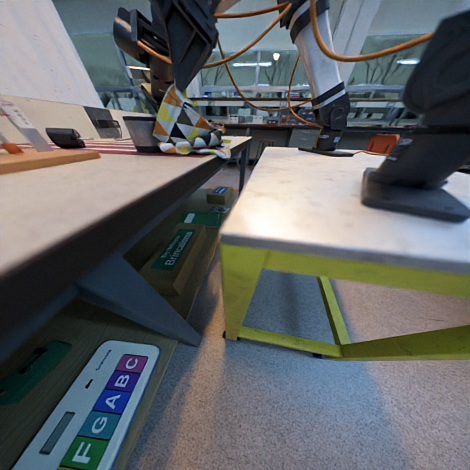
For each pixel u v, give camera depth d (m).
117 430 0.277
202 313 0.686
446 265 0.089
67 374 0.358
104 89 2.933
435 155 0.141
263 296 0.762
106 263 0.129
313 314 0.692
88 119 0.552
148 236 0.817
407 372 0.531
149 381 0.351
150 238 0.803
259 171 0.253
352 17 1.944
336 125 0.407
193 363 0.539
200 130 0.297
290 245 0.099
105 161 0.225
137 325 0.450
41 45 1.017
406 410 0.458
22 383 0.323
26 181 0.139
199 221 0.948
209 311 0.694
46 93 1.074
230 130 3.068
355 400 0.473
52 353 0.367
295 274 0.883
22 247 0.064
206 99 2.608
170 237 0.657
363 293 0.788
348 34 2.042
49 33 1.035
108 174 0.165
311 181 0.209
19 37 0.917
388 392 0.489
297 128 2.430
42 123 0.440
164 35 0.314
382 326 0.655
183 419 0.435
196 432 0.417
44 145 0.221
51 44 1.050
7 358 0.380
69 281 0.076
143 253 0.706
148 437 0.409
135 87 2.848
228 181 2.426
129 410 0.296
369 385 0.501
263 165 0.296
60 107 0.473
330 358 0.474
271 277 0.861
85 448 0.259
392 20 1.964
